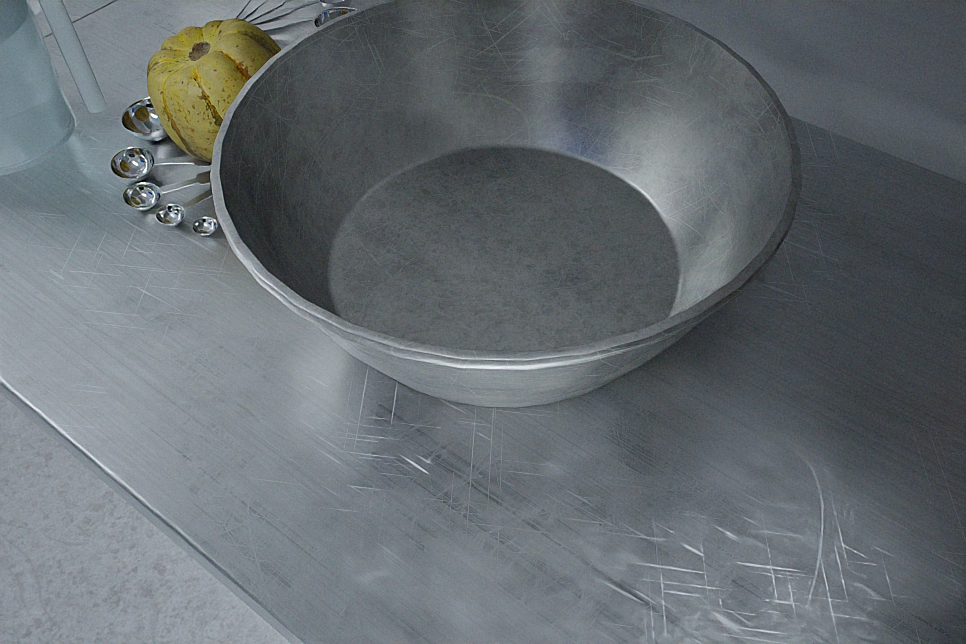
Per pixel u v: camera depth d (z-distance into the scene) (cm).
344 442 47.4
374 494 45.3
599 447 47.0
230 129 48.7
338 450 47.1
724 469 46.0
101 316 53.5
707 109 54.6
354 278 54.8
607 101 60.0
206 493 45.5
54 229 58.6
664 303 53.1
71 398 49.6
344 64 56.7
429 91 60.8
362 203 59.3
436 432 47.7
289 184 54.0
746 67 51.5
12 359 51.5
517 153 62.5
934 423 47.7
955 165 68.1
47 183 61.6
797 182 44.9
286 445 47.3
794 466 46.1
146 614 61.9
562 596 41.7
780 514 44.3
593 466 46.2
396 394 49.4
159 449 47.3
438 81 60.6
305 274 52.1
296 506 45.0
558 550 43.2
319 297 52.0
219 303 54.1
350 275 54.9
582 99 60.8
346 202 58.4
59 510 67.3
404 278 54.7
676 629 40.6
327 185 57.2
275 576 42.5
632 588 41.9
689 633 40.4
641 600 41.5
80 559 64.6
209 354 51.5
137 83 69.3
